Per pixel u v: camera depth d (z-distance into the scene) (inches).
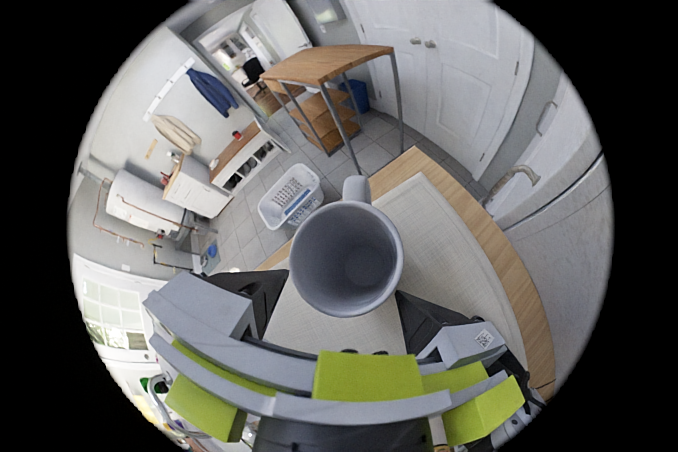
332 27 31.56
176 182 47.14
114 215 23.69
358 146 61.32
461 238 6.84
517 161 22.23
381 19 19.06
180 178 47.54
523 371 2.51
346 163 60.55
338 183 58.98
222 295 2.13
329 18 24.46
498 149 27.36
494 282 5.62
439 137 46.55
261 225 65.39
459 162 46.11
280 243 59.62
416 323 3.32
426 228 7.57
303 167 53.49
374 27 23.73
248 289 2.90
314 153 67.54
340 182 58.84
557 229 2.47
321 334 7.63
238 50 101.78
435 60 22.61
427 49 20.99
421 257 7.28
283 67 30.51
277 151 74.48
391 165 9.14
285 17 27.26
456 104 29.87
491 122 23.96
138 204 34.55
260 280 3.37
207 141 57.51
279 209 61.89
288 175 55.24
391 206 8.45
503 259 5.73
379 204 8.68
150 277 39.41
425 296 6.70
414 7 9.75
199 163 61.58
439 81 27.91
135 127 22.16
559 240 2.43
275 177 71.04
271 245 60.76
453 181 7.70
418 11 10.51
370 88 55.28
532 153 8.09
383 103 57.87
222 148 65.87
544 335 2.86
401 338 6.44
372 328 7.01
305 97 88.70
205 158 63.15
